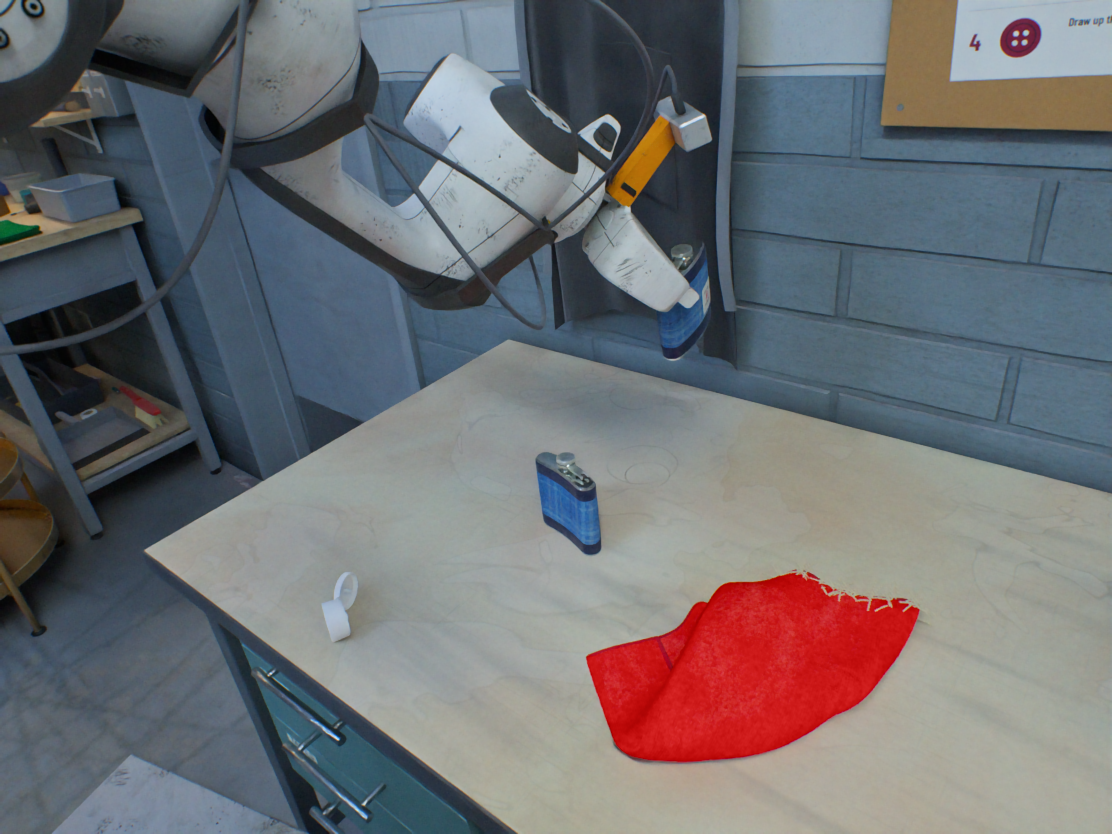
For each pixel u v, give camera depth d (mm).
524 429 1132
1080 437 876
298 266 2085
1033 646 703
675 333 800
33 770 1621
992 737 628
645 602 800
